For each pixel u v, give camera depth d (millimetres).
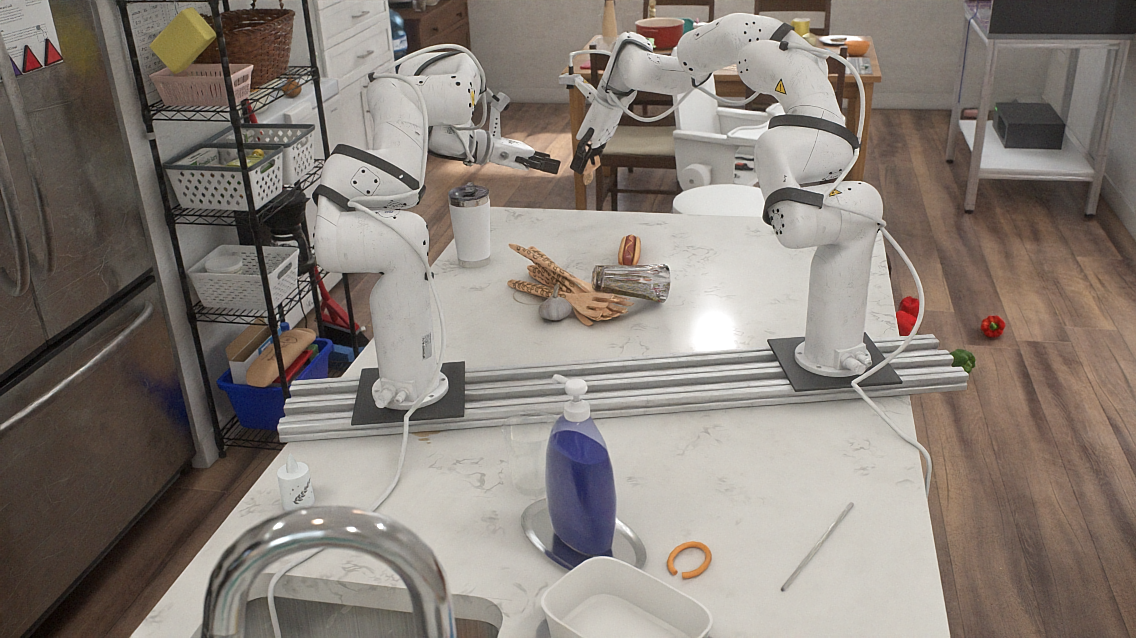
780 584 1310
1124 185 4828
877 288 2090
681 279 2165
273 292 3026
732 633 1236
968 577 2660
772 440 1607
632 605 1274
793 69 1665
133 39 2715
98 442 2665
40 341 2440
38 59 2374
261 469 3223
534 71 7073
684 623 1223
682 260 2256
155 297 2880
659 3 5724
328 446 1638
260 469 3223
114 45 2691
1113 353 3686
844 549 1367
